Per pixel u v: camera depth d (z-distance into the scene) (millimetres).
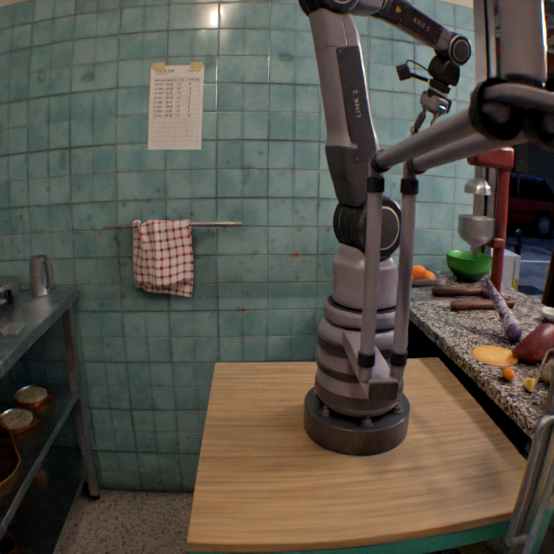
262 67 1649
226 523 597
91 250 1731
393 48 1678
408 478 692
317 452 771
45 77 1554
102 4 1517
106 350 1826
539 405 779
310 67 1667
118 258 1751
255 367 1099
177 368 1875
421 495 649
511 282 2841
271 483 688
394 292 761
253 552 569
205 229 1764
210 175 1721
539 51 232
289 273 1837
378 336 741
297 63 1659
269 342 1891
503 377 905
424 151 376
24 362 1798
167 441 1946
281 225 1792
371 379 576
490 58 1786
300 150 1735
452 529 582
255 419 873
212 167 1715
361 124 693
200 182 1723
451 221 1861
